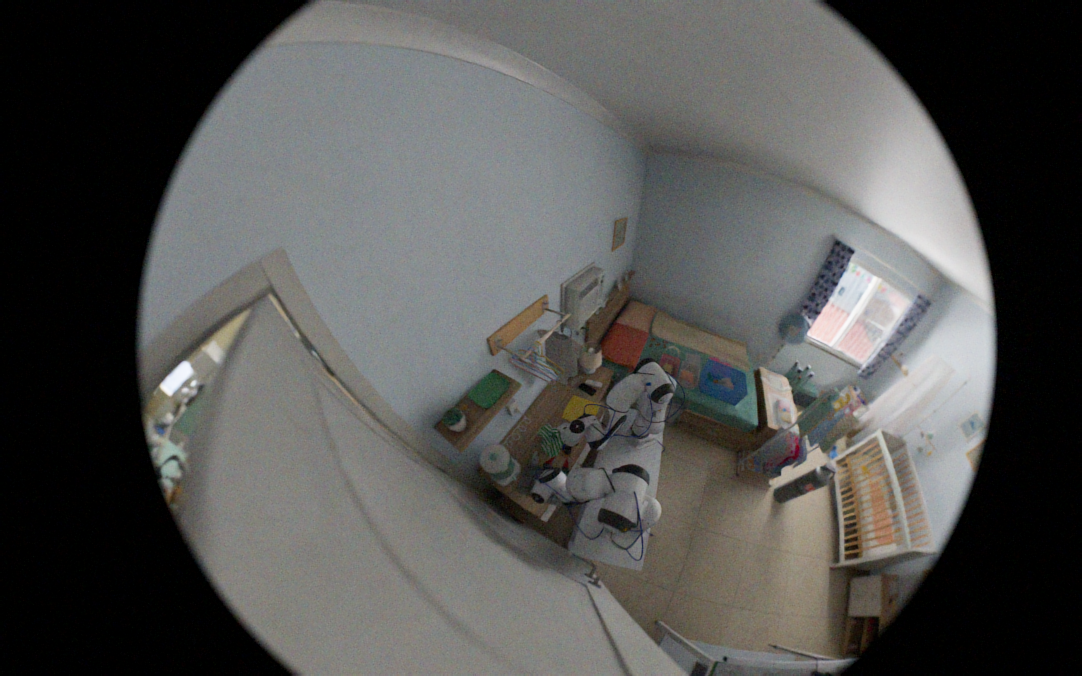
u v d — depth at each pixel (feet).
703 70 1.013
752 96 1.111
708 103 1.691
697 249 7.303
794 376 6.021
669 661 0.313
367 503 0.494
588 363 5.998
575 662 0.262
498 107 1.510
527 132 2.001
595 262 5.528
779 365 7.611
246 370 0.259
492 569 0.764
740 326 7.952
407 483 1.085
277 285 0.687
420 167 1.288
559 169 2.837
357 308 1.325
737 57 0.635
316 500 0.272
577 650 0.333
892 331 3.167
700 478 5.479
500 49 0.952
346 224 1.008
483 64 1.045
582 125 2.743
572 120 2.496
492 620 0.346
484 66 1.071
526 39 0.868
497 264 2.636
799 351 6.690
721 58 0.734
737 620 2.030
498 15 0.526
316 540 0.179
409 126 1.003
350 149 0.757
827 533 2.806
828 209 3.525
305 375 0.773
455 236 1.939
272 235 0.567
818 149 1.395
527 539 2.458
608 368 7.135
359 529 0.353
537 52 1.089
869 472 2.678
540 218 2.989
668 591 3.143
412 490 1.048
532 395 4.991
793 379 6.229
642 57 1.066
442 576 0.438
